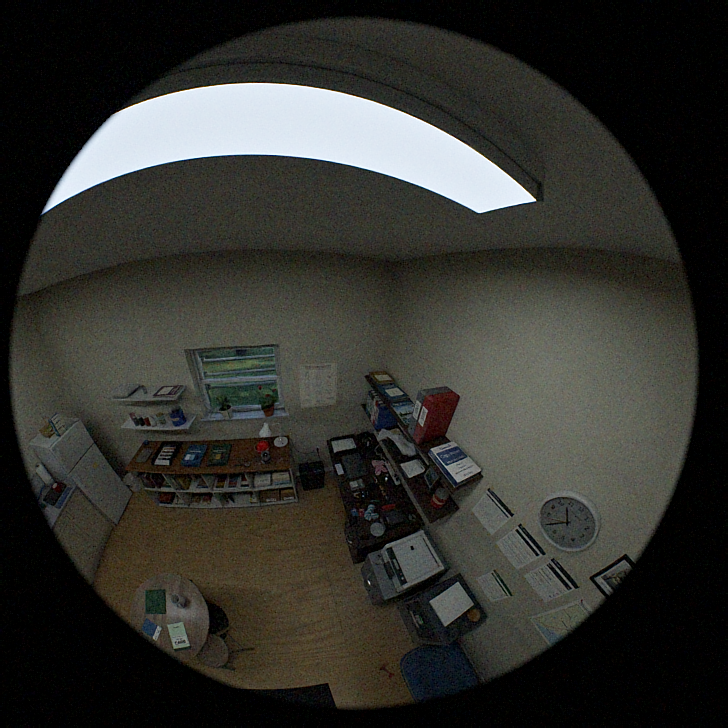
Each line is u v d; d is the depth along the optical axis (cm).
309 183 44.5
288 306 170.7
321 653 68.3
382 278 186.5
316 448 249.6
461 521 106.3
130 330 125.1
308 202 58.1
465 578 89.8
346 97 11.2
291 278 161.6
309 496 232.4
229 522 176.5
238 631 71.7
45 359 75.6
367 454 228.8
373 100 11.6
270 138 17.4
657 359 21.4
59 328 83.2
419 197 48.3
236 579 119.0
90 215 23.7
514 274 74.1
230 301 152.1
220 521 174.2
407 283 168.2
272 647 66.2
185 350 155.1
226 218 65.8
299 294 169.5
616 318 34.8
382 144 19.4
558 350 58.4
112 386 132.6
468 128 14.5
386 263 181.2
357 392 232.9
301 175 39.8
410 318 168.9
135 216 39.4
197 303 142.4
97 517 85.7
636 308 27.2
